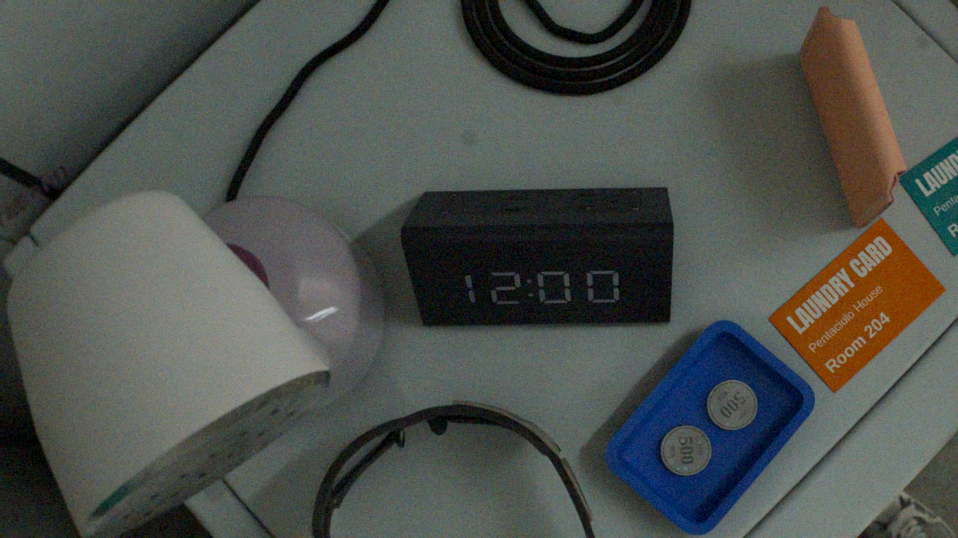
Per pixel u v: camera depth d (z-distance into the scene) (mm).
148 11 563
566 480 511
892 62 597
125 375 276
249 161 558
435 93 578
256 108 571
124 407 274
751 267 574
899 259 579
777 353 568
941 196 586
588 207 532
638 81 586
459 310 542
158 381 277
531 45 585
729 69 590
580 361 561
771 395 561
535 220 508
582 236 502
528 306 542
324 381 311
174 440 273
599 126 581
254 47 576
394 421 512
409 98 577
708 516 538
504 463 551
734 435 557
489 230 499
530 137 577
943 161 589
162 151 564
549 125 579
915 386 572
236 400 281
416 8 585
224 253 308
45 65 519
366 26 576
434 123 575
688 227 575
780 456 560
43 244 291
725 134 584
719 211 577
